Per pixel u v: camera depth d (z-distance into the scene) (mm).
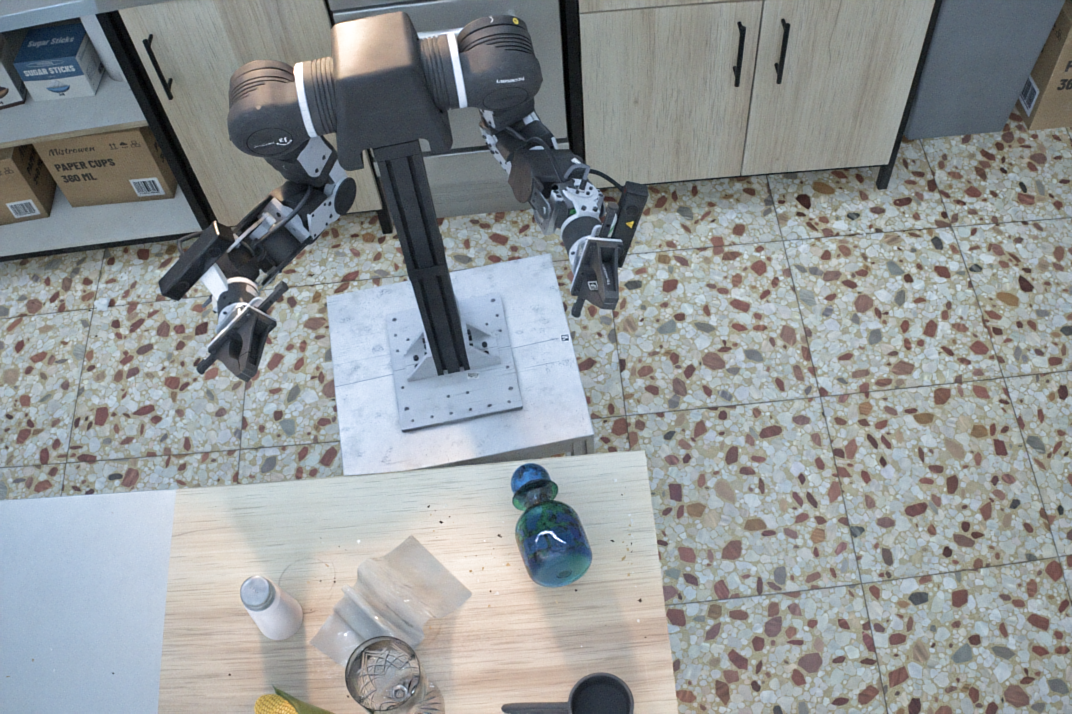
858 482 2247
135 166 2518
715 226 2640
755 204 2670
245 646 1221
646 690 1168
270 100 1265
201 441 2400
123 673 1208
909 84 2319
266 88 1271
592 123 2372
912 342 2425
